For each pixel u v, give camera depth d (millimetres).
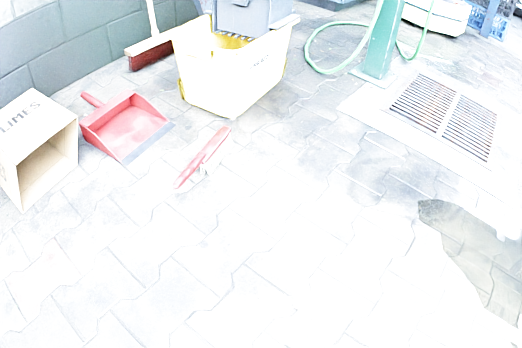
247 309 686
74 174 919
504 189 974
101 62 1354
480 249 806
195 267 748
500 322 648
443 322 664
